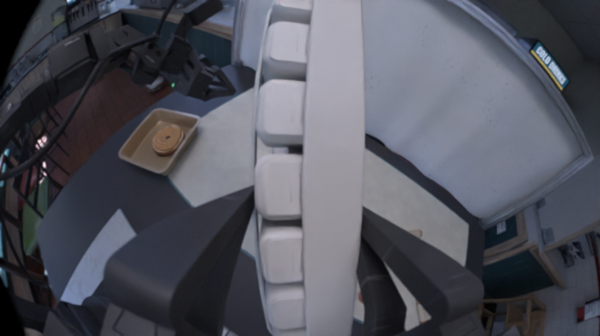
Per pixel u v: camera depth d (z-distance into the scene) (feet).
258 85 0.300
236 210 0.206
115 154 1.183
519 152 1.484
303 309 0.279
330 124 0.249
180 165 1.435
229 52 3.003
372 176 2.068
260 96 0.233
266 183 0.244
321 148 0.248
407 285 0.177
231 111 1.950
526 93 1.098
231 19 2.582
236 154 1.691
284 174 0.251
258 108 0.236
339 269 0.276
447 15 1.088
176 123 1.610
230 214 0.191
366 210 0.303
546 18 2.595
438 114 1.817
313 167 0.247
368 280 0.249
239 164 1.648
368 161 2.170
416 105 1.882
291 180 0.254
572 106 3.315
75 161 2.310
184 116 1.555
